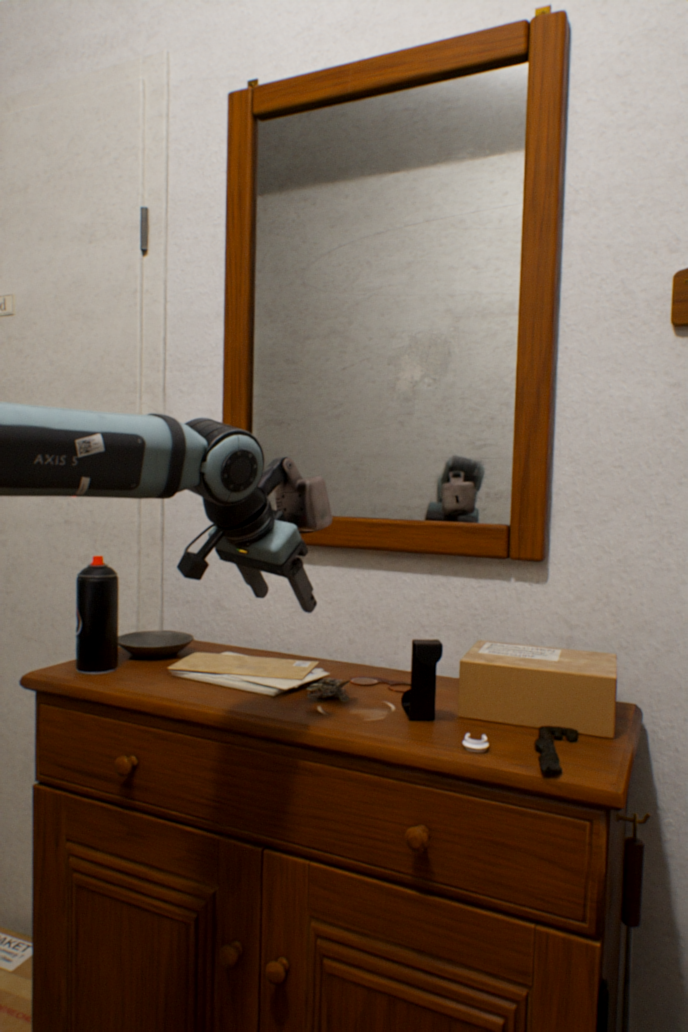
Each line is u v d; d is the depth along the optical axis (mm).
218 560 1405
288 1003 970
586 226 1092
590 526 1107
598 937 798
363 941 917
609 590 1099
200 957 1022
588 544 1109
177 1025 1043
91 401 1495
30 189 1545
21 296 1569
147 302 1437
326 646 1311
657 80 1043
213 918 1019
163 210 1413
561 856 808
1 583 1631
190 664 1169
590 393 1099
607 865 807
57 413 645
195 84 1385
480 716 975
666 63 1037
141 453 694
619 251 1074
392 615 1253
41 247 1538
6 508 1614
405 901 891
